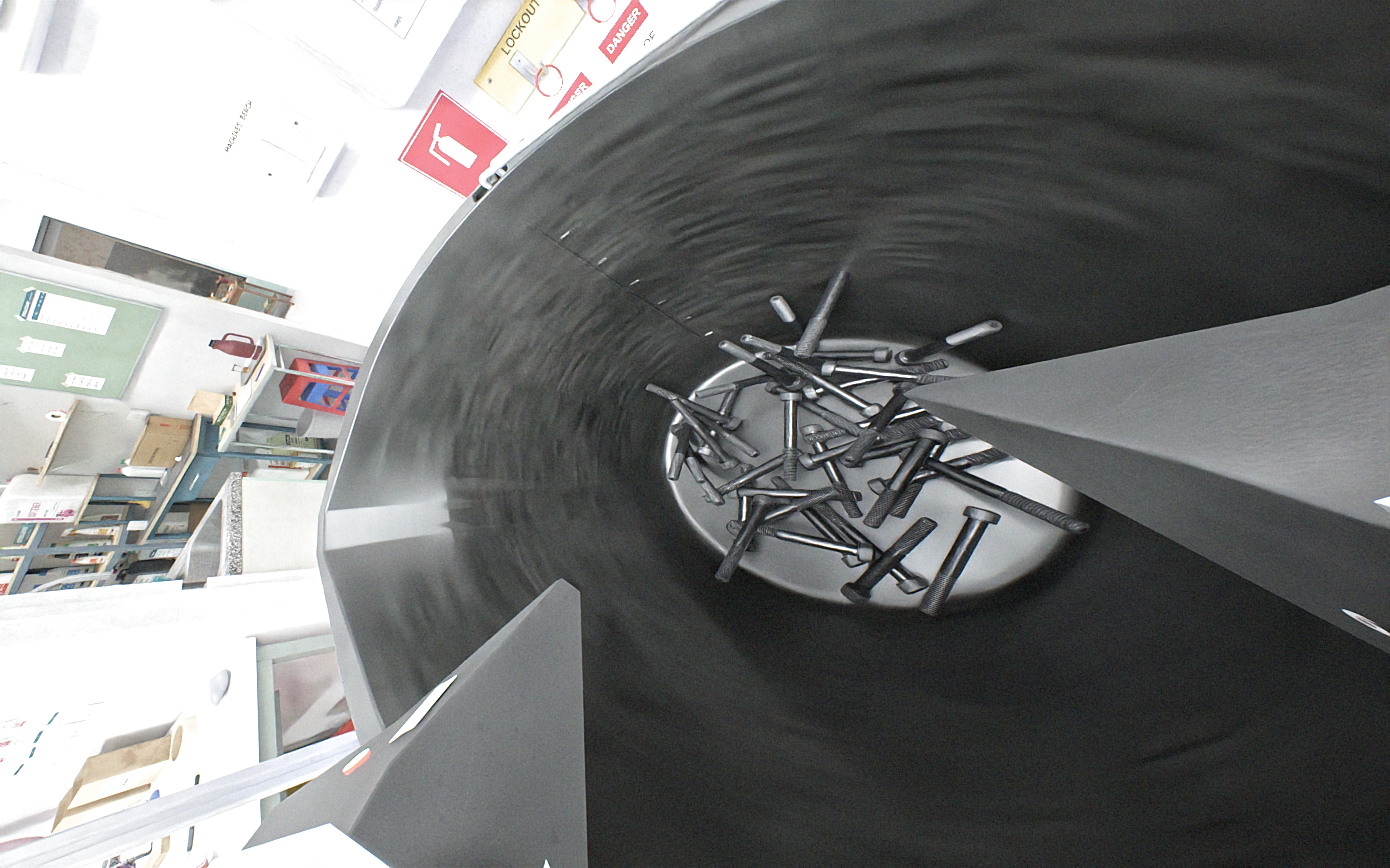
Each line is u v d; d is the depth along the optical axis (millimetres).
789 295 270
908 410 258
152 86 371
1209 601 120
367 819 51
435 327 247
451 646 173
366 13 323
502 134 518
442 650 170
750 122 160
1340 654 85
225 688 928
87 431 2555
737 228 219
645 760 136
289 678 1251
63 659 794
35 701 838
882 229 189
